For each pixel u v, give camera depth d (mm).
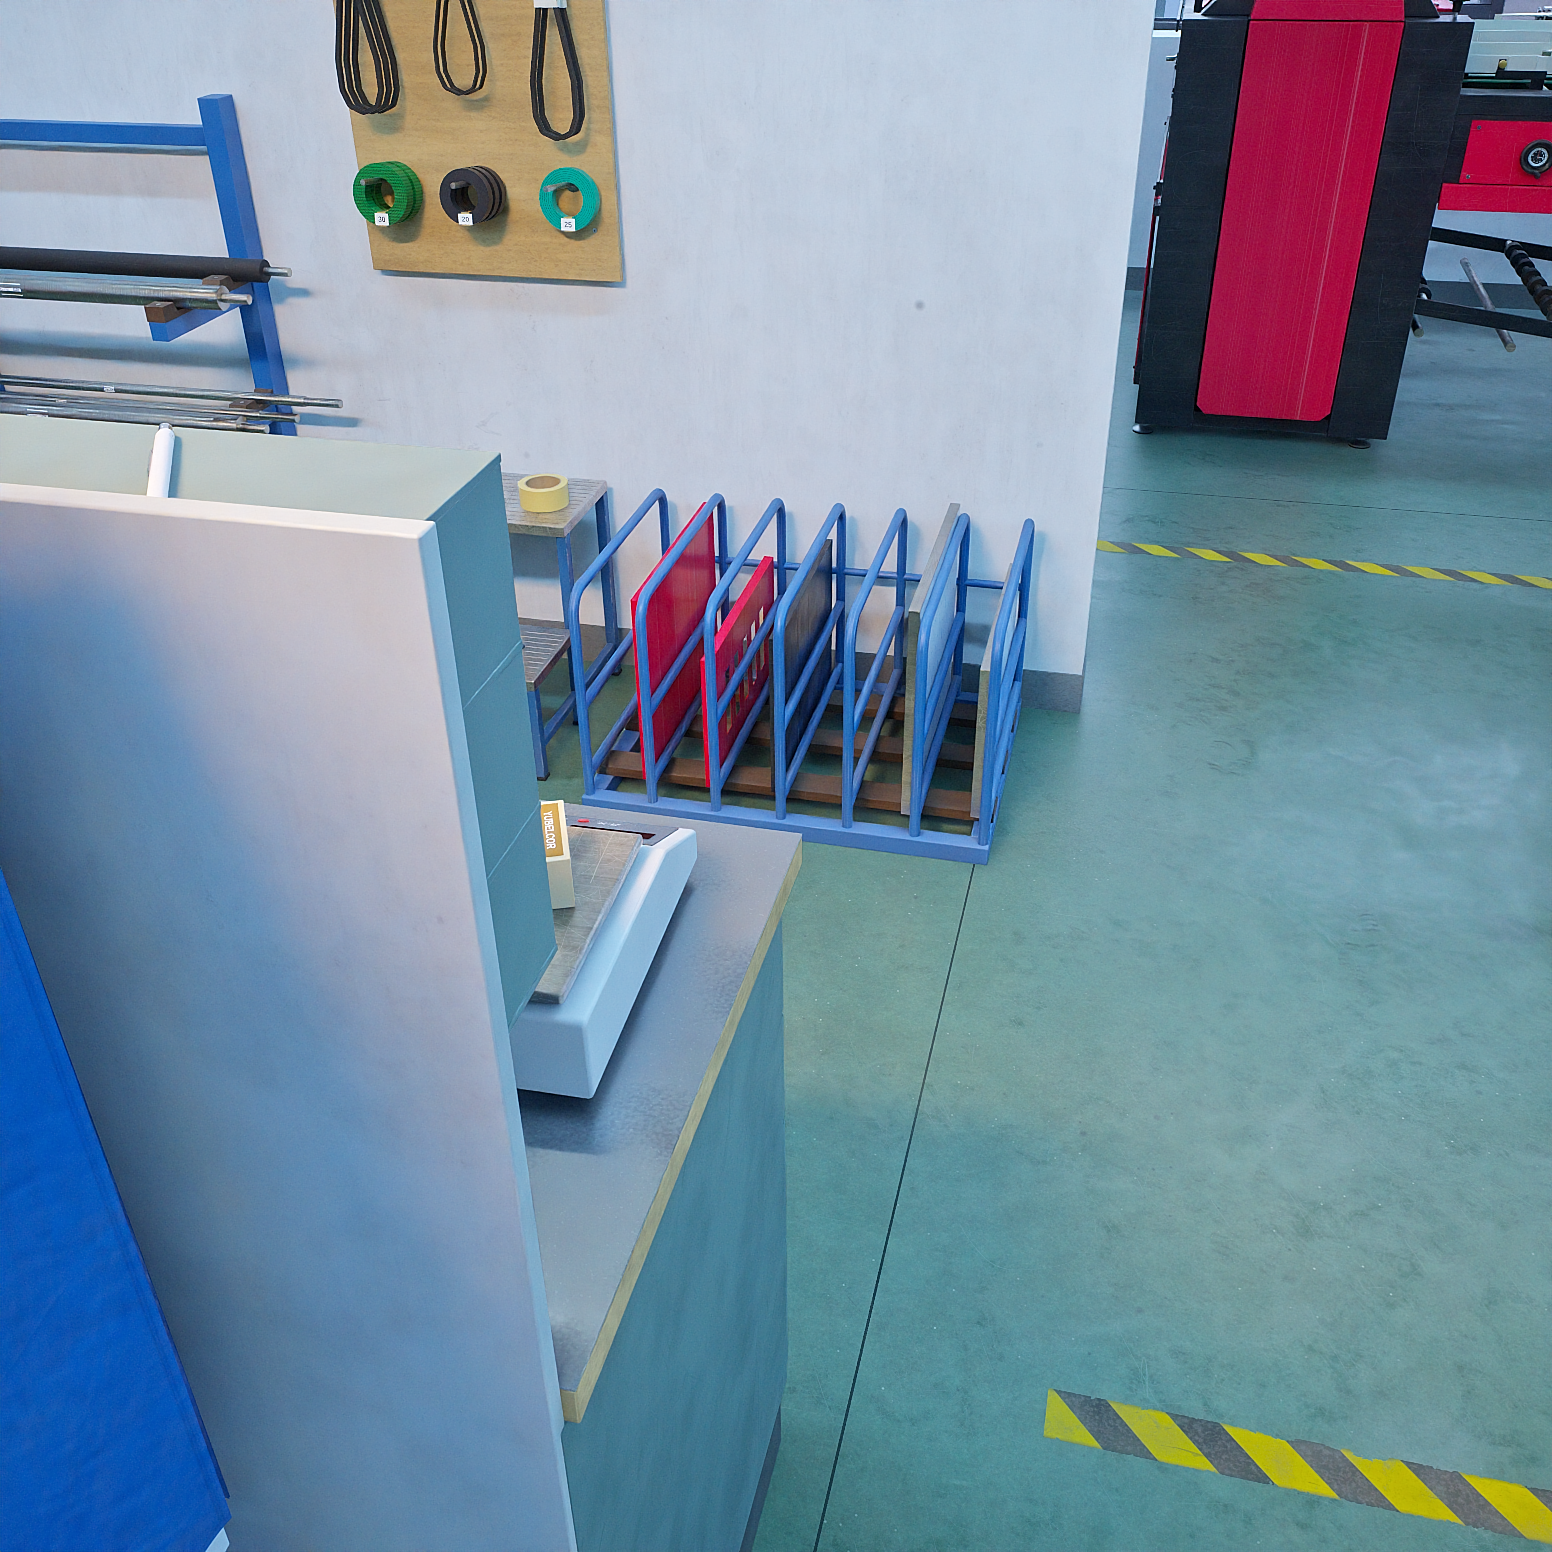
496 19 3005
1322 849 3058
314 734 736
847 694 2910
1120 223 2953
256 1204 953
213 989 854
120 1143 955
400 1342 995
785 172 3058
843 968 2765
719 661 3078
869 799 3129
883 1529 1859
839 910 2912
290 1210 948
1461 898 2913
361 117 3177
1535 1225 2240
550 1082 1215
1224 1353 2063
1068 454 3221
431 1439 1048
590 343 3355
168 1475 947
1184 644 3819
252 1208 957
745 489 3449
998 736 2959
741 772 3223
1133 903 2916
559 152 3113
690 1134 1235
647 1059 1273
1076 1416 1984
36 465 824
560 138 3015
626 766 3251
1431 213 4509
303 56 3175
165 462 799
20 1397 791
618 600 3688
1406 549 4286
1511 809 3169
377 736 727
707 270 3204
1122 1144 2389
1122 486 4719
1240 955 2779
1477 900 2907
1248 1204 2283
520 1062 1210
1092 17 2779
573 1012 1182
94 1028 900
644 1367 1219
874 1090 2499
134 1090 922
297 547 680
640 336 3318
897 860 3049
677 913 1442
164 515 689
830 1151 2387
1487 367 5660
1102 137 2880
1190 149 4578
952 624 3368
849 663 2872
